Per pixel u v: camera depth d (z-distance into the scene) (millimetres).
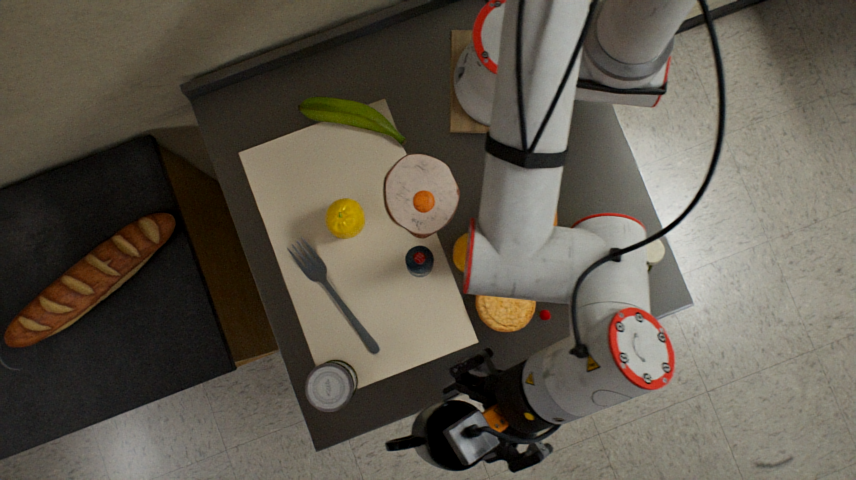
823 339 2157
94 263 1346
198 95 1279
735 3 2155
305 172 1270
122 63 1124
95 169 1410
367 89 1287
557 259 815
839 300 2167
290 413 2135
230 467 2121
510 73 757
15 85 1068
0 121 1160
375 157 1273
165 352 1378
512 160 774
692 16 2134
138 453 2124
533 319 1251
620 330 760
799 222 2188
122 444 2126
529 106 756
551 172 787
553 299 836
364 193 1267
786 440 2130
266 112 1283
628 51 991
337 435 1233
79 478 2117
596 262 799
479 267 816
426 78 1289
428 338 1245
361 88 1287
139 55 1120
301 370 1243
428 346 1243
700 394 2142
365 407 1237
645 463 2124
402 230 1261
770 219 2188
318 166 1271
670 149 2207
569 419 835
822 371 2148
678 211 2190
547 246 819
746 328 2159
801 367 2149
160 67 1185
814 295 2168
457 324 1247
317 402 1138
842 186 2198
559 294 827
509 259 813
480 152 1277
